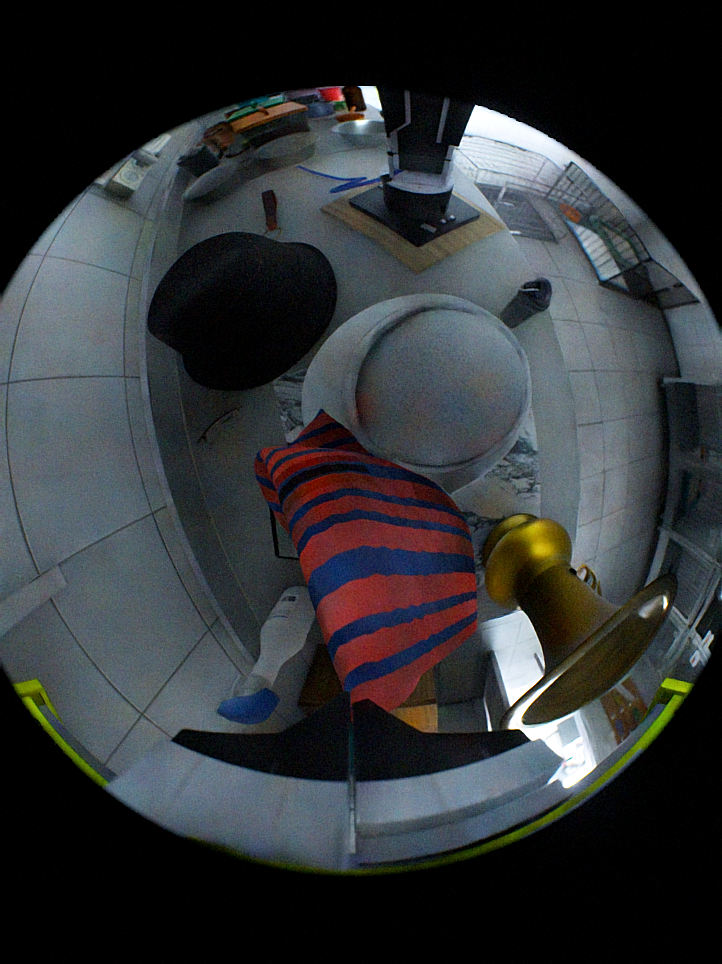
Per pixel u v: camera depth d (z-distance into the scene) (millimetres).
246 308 205
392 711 411
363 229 238
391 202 194
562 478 294
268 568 390
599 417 982
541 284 151
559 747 1434
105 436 213
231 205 237
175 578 294
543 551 236
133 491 254
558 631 143
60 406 138
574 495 296
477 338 168
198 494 364
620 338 797
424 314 186
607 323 799
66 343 127
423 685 452
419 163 98
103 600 166
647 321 644
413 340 178
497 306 253
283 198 232
